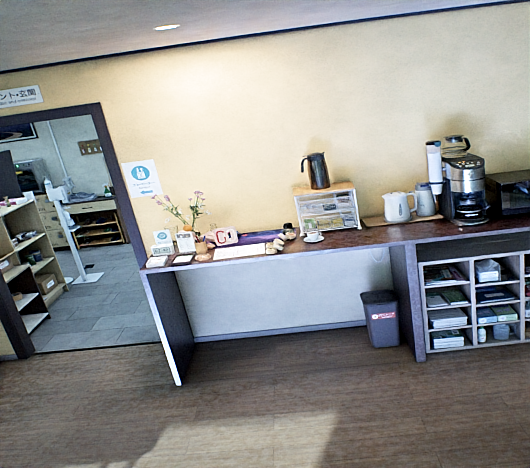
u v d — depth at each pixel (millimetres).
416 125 3415
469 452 2520
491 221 3207
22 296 4719
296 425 2910
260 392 3278
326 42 3232
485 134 3428
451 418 2789
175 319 3638
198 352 3900
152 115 3421
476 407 2849
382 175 3546
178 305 3784
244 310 3958
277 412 3051
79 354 4112
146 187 3606
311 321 3984
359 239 3204
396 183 3565
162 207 3660
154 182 3591
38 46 2429
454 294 3448
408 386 3131
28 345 4189
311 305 3932
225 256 3219
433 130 3425
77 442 3001
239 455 2724
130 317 4708
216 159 3525
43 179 7052
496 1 3081
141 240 3742
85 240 7431
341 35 3215
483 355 3349
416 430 2734
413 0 2586
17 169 6854
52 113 3413
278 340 3923
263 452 2723
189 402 3268
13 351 4142
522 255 3192
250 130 3448
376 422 2843
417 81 3310
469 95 3336
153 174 3570
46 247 5429
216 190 3607
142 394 3427
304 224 3609
